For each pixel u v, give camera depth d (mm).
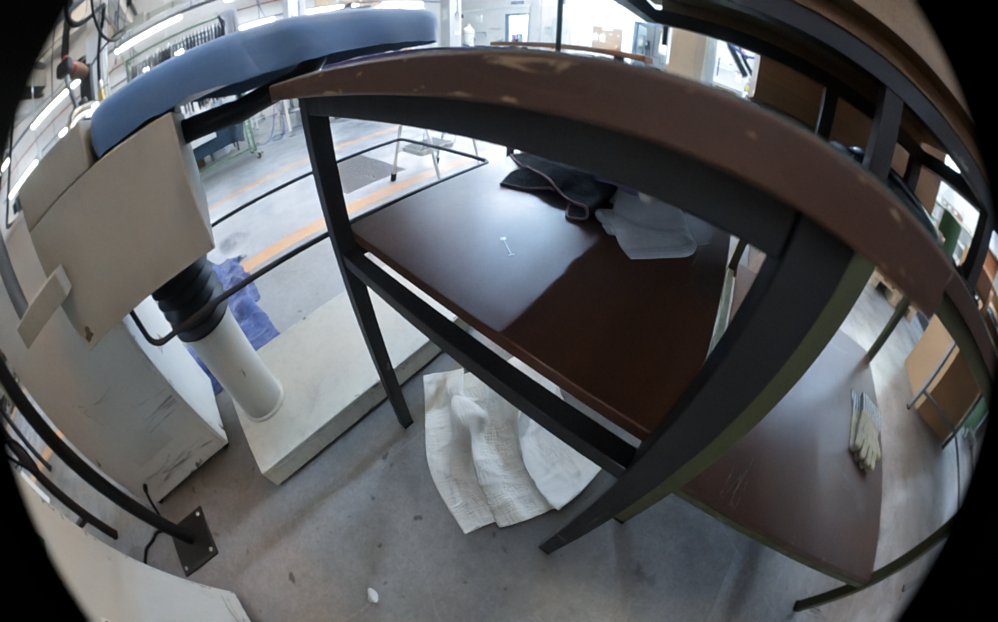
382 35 424
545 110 100
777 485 361
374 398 813
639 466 206
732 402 129
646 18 351
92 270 172
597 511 292
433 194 531
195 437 555
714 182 97
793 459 388
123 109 143
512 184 554
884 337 462
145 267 257
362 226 455
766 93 374
